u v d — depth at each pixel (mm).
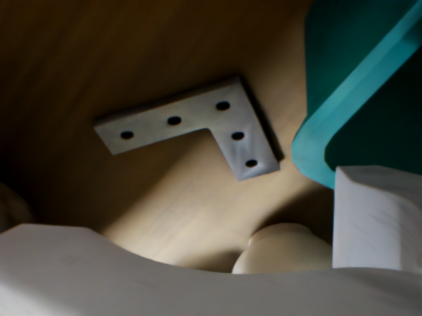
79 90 330
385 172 224
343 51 274
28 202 387
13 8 291
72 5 294
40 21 298
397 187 204
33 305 160
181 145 366
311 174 291
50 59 314
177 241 429
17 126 343
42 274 170
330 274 161
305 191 405
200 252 440
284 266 398
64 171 371
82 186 382
